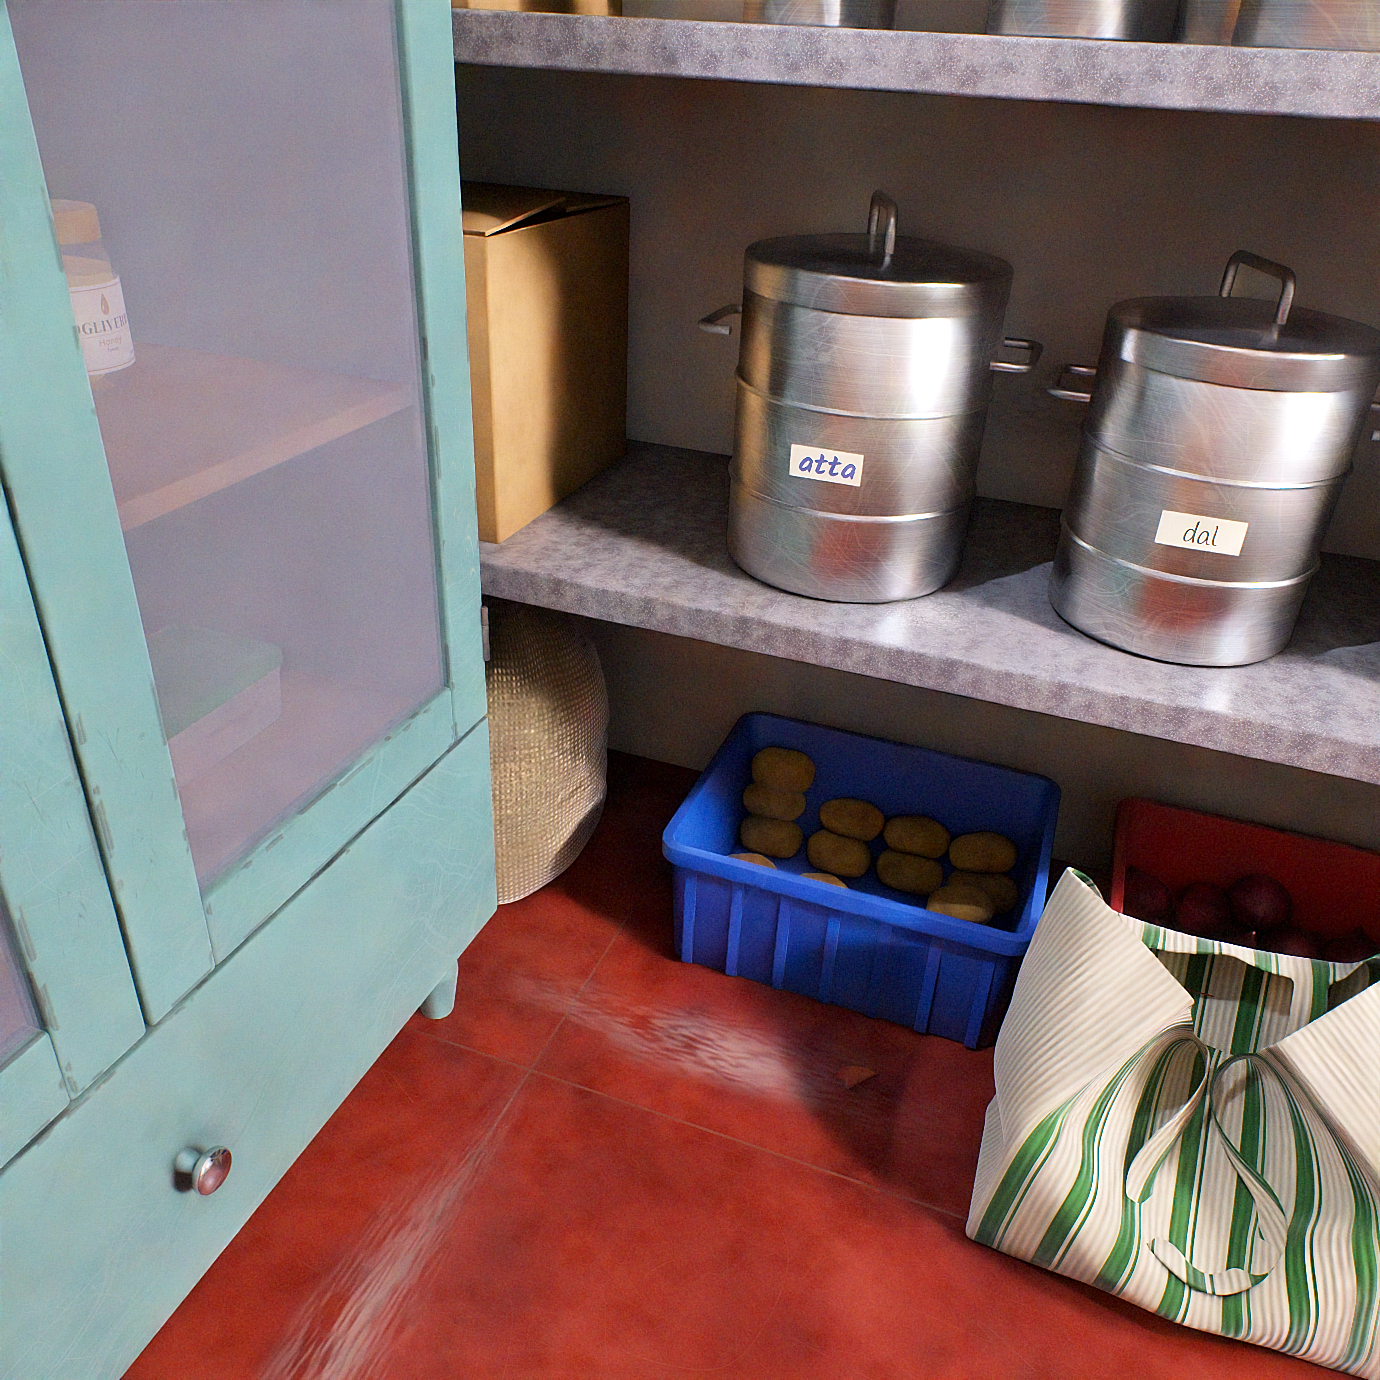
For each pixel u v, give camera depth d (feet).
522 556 3.429
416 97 2.375
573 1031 3.744
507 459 3.430
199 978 2.315
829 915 3.695
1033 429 3.935
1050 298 3.732
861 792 4.523
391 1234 3.089
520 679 3.897
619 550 3.504
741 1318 2.933
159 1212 2.356
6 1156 1.937
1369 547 3.735
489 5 2.893
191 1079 2.361
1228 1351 2.924
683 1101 3.520
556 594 3.343
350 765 2.709
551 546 3.506
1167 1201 3.007
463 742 3.182
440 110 2.463
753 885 3.711
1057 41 2.298
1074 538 3.092
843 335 2.878
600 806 4.522
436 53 2.408
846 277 2.813
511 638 3.919
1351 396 2.677
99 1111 2.124
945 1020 3.748
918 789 4.429
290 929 2.581
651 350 4.293
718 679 4.853
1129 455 2.867
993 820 4.371
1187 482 2.787
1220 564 2.848
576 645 4.117
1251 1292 2.792
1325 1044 2.834
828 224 3.869
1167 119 3.401
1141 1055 3.129
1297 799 4.203
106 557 1.862
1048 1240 2.958
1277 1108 3.090
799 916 3.747
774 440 3.106
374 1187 3.210
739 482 3.287
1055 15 2.387
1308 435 2.689
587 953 4.063
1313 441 2.701
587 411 3.895
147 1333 2.406
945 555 3.270
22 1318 2.054
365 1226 3.106
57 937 1.937
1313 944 3.982
